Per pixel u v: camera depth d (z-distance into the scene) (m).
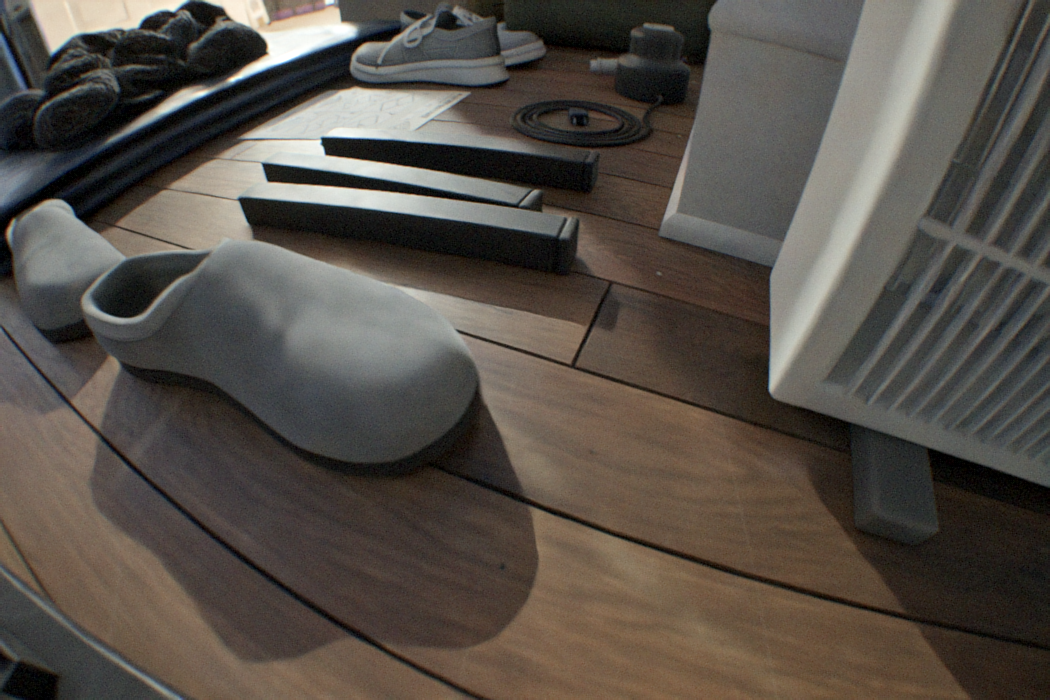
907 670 0.130
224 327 0.185
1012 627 0.130
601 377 0.247
